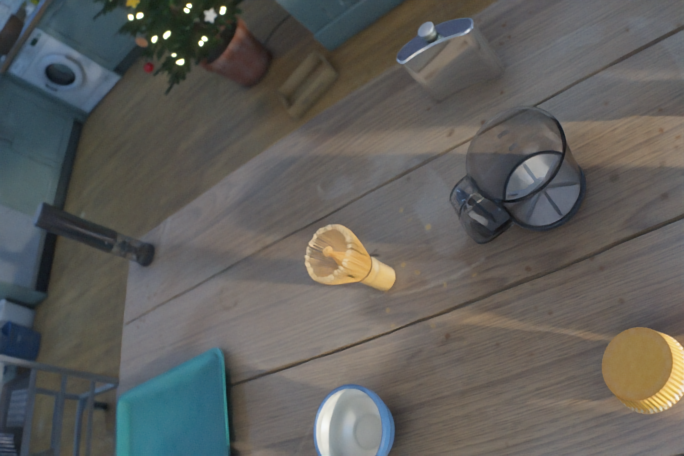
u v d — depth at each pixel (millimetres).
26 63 3794
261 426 599
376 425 491
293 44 2433
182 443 681
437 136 583
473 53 524
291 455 554
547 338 422
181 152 2800
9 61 3711
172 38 2081
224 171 2414
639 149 424
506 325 451
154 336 825
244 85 2539
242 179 813
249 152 2329
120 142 3549
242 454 602
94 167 3758
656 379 306
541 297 439
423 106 614
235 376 660
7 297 3459
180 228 890
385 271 538
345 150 677
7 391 1987
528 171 483
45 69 3886
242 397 638
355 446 492
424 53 531
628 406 335
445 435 449
